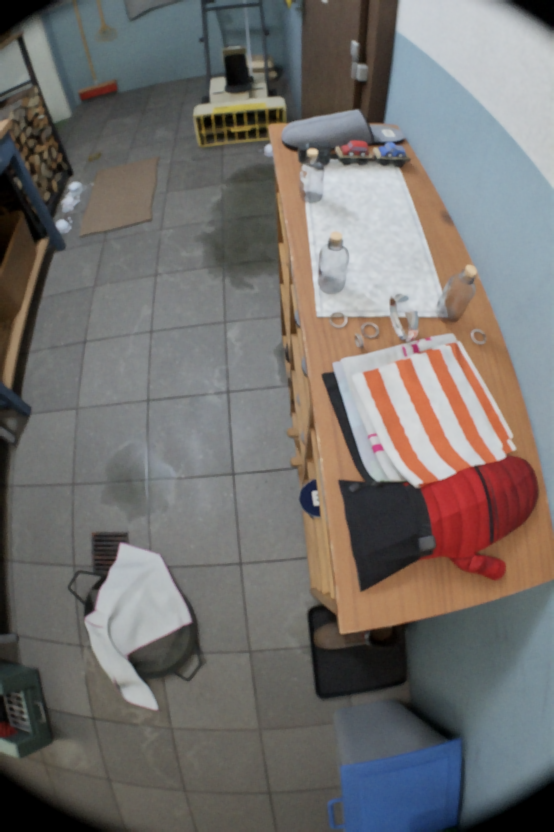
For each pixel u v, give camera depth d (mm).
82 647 1175
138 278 1762
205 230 1863
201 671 1159
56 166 1967
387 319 572
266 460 1438
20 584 1254
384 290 587
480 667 636
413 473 448
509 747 449
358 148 671
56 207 2030
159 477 1420
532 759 367
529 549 443
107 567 1296
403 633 1037
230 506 1379
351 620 425
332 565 454
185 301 1701
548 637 430
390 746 697
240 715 1094
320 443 506
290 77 2395
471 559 415
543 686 411
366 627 421
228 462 1437
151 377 1569
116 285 1753
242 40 2404
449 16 402
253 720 1086
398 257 613
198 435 1476
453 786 561
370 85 777
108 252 1840
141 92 2633
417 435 489
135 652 1177
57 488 1403
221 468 1430
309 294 590
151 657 1172
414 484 433
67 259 1843
